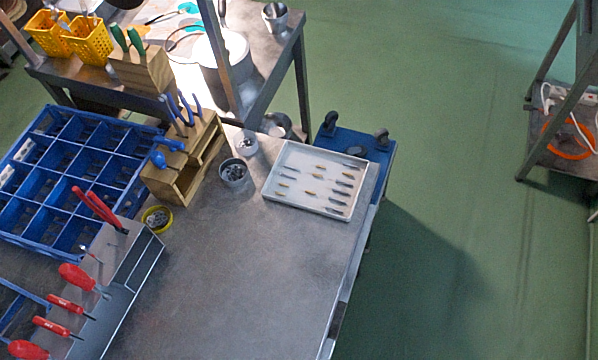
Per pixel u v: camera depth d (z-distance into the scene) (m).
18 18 2.890
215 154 1.262
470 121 2.421
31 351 0.808
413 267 1.985
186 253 1.109
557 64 2.624
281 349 0.972
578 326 1.805
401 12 2.957
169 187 1.095
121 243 0.993
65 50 1.520
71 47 1.451
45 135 1.469
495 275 1.945
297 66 1.805
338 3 3.045
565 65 2.617
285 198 1.177
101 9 1.583
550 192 2.155
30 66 1.525
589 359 1.723
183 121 1.159
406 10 2.966
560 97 2.238
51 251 1.221
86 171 1.473
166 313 1.029
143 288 1.065
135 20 1.633
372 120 2.463
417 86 2.584
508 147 2.313
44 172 1.421
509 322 1.833
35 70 1.519
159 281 1.073
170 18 1.627
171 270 1.087
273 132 2.158
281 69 1.676
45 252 1.297
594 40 1.492
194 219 1.161
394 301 1.907
